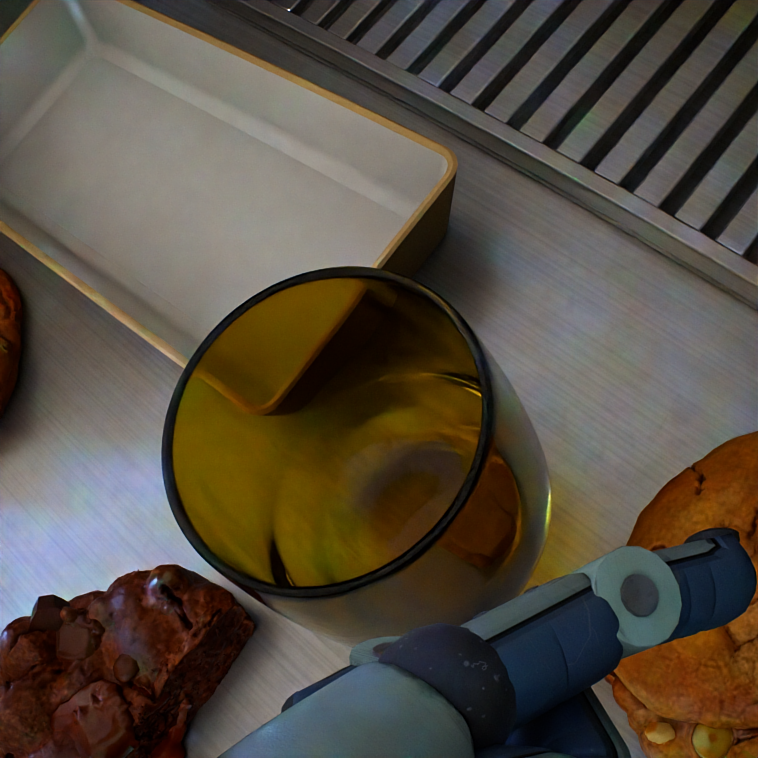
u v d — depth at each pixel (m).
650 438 0.313
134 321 0.345
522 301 0.342
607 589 0.149
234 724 0.319
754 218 0.312
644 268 0.333
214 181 0.396
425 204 0.326
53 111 0.440
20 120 0.440
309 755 0.122
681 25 0.346
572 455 0.318
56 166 0.426
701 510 0.275
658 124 0.334
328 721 0.127
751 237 0.310
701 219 0.317
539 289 0.342
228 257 0.380
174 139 0.411
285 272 0.370
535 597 0.147
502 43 0.366
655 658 0.265
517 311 0.342
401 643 0.141
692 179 0.335
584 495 0.312
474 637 0.140
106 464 0.369
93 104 0.433
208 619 0.311
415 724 0.128
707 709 0.258
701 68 0.337
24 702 0.309
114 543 0.356
